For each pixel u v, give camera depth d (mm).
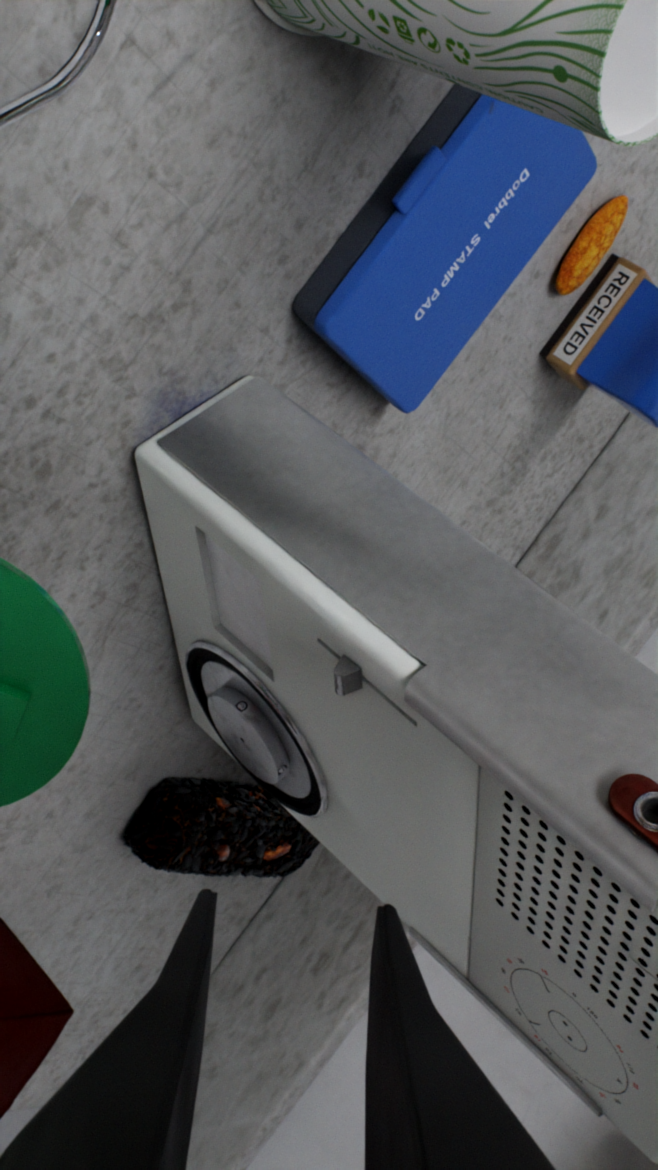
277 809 632
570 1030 448
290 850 656
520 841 398
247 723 498
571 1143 659
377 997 240
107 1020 675
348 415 533
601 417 680
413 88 456
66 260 396
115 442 452
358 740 447
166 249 420
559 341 601
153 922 652
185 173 408
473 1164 195
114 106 378
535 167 493
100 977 646
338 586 414
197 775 605
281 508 434
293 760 501
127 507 474
